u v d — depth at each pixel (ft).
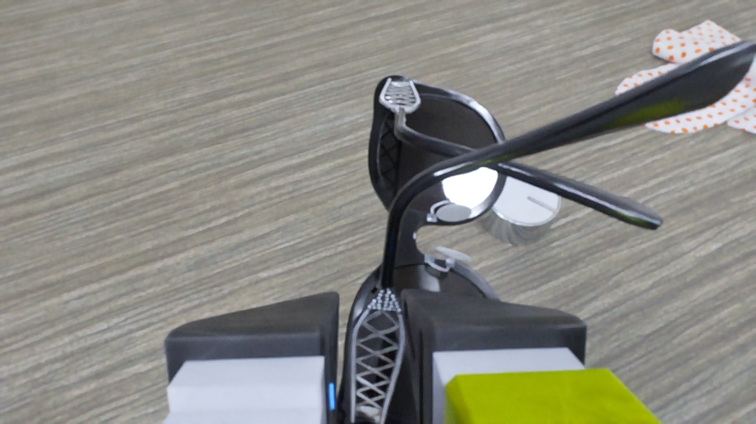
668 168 1.236
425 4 1.657
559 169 1.231
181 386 0.241
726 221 1.142
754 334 0.980
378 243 1.098
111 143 1.269
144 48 1.502
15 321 0.982
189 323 0.294
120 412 0.882
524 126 1.319
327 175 1.212
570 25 1.594
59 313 0.993
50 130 1.294
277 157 1.246
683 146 1.281
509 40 1.543
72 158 1.237
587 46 1.529
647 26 1.594
